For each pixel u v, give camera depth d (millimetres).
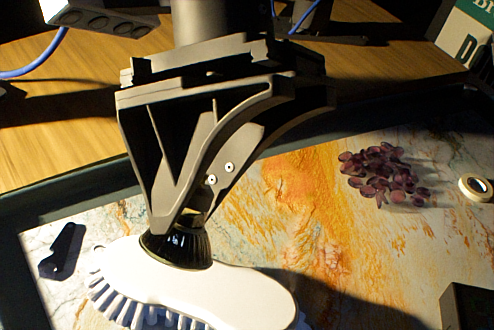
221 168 317
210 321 441
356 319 487
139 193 580
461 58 1283
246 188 581
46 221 558
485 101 693
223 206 565
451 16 1262
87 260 525
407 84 716
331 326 483
